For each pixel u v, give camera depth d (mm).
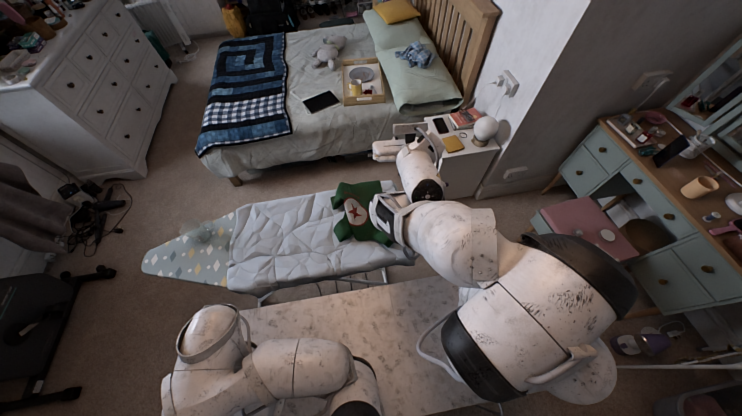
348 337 877
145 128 2569
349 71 2189
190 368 509
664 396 1476
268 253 1066
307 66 2302
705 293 1223
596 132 1603
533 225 1729
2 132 1919
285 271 1024
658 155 1361
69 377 1631
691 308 1289
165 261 1065
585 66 1269
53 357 1692
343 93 2006
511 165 1876
